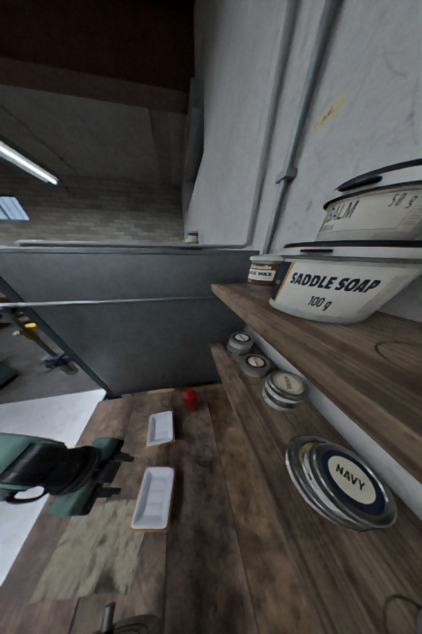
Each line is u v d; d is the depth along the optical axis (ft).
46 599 0.906
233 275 1.278
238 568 0.999
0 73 2.303
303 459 0.598
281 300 0.498
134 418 1.926
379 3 0.466
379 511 0.423
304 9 0.685
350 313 0.400
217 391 2.319
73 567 0.999
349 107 0.569
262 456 0.673
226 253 1.144
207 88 2.050
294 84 0.779
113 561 1.020
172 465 1.421
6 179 6.589
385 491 0.458
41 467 0.650
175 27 2.276
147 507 1.199
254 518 1.192
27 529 1.263
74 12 2.093
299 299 0.439
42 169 4.347
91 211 7.751
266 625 0.845
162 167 6.123
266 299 0.698
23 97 3.451
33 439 0.743
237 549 1.064
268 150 1.029
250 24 1.051
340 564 0.437
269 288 0.848
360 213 0.321
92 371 1.811
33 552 1.050
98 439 0.998
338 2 0.563
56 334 1.368
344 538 0.477
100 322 1.366
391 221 0.303
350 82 0.557
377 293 0.352
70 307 1.220
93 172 6.506
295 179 0.845
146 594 0.922
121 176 6.812
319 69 0.634
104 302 1.168
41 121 4.063
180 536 1.113
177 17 2.231
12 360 6.314
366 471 0.502
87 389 4.950
